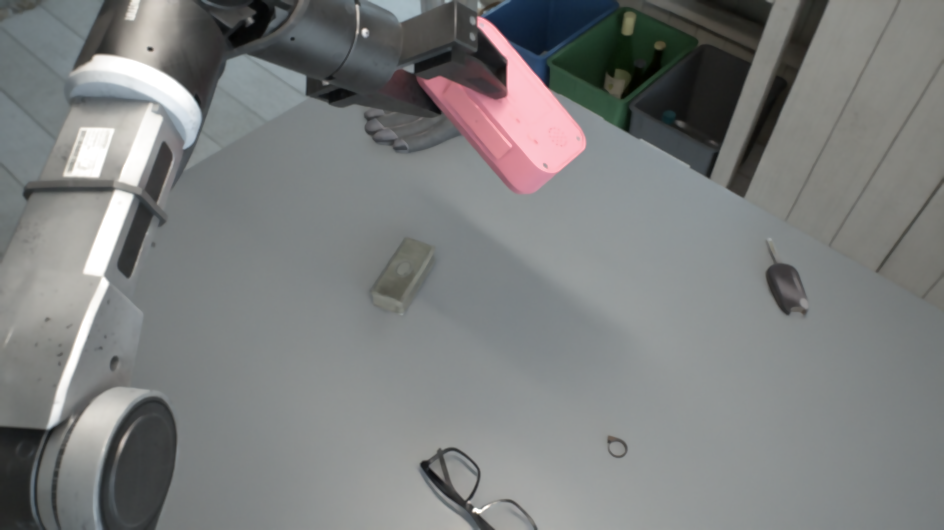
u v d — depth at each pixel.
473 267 0.884
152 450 0.285
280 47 0.401
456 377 0.789
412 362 0.800
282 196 0.955
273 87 2.234
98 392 0.277
